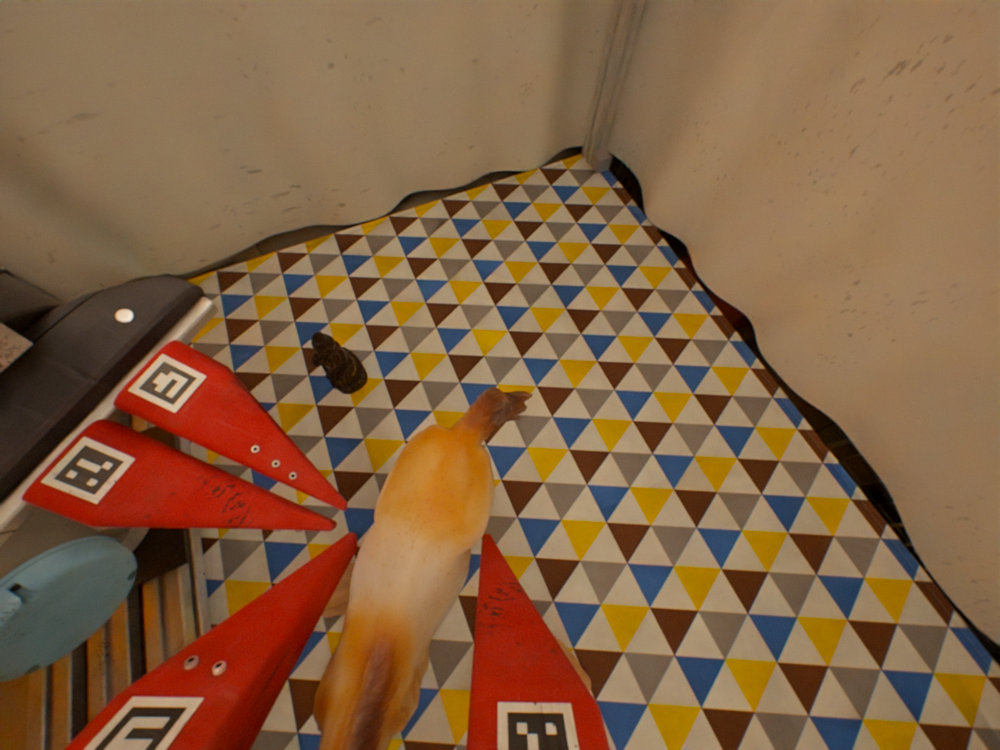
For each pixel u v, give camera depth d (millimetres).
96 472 137
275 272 621
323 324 581
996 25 271
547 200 679
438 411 525
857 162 374
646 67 580
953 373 376
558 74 581
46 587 242
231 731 91
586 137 687
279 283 612
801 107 395
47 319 137
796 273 483
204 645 108
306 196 604
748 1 398
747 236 505
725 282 571
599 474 490
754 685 403
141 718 87
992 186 294
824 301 446
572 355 557
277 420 522
